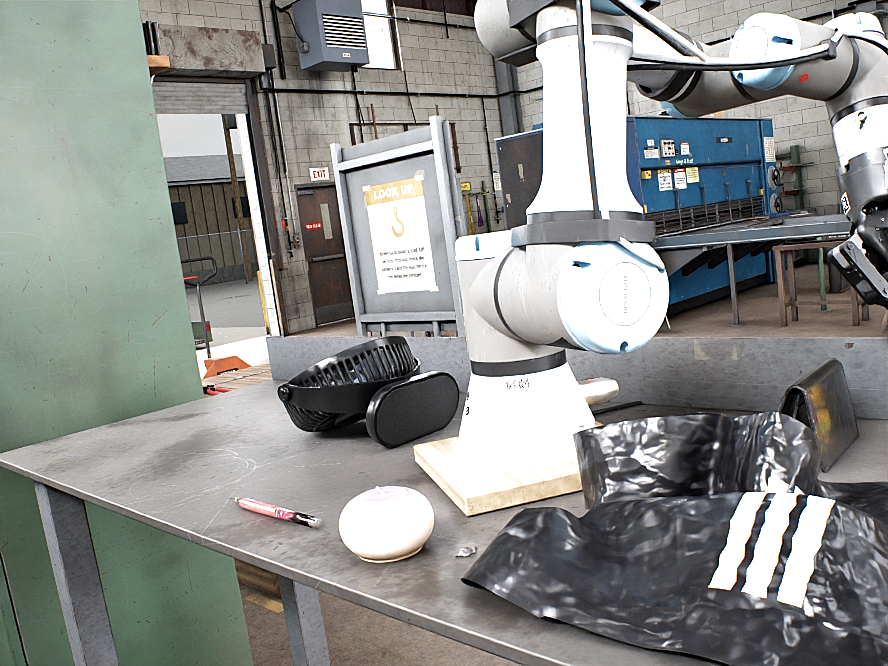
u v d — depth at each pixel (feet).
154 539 5.115
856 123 2.268
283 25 37.757
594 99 1.806
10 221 4.499
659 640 1.359
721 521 1.492
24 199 4.553
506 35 2.212
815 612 1.284
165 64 5.383
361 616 8.658
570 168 1.953
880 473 2.026
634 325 1.924
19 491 4.526
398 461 2.751
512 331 2.224
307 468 2.813
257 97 36.676
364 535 1.876
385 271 13.835
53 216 4.672
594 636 1.451
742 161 30.244
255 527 2.277
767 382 2.702
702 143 27.978
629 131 24.334
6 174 4.481
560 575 1.582
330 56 36.075
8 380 4.490
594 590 1.520
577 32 1.822
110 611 4.899
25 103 4.552
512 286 2.109
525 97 48.435
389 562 1.911
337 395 2.961
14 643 4.495
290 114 38.059
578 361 3.238
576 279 1.856
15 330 4.519
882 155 2.197
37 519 4.596
